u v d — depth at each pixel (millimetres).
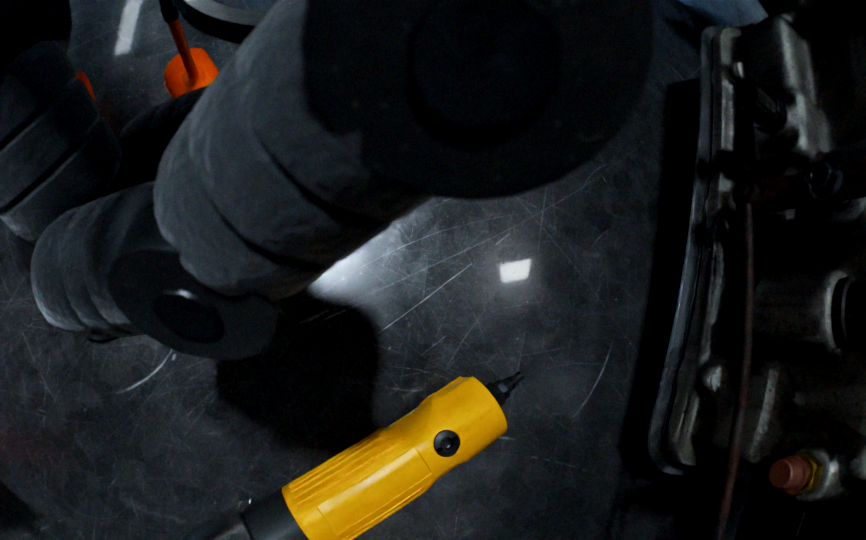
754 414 189
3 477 138
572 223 297
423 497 223
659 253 319
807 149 202
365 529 175
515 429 250
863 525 131
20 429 151
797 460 141
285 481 201
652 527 264
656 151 346
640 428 279
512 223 282
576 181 307
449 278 259
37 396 160
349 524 168
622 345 289
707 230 260
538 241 285
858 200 161
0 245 167
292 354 220
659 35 397
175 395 193
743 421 174
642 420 281
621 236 310
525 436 251
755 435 184
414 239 258
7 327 161
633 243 312
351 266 242
